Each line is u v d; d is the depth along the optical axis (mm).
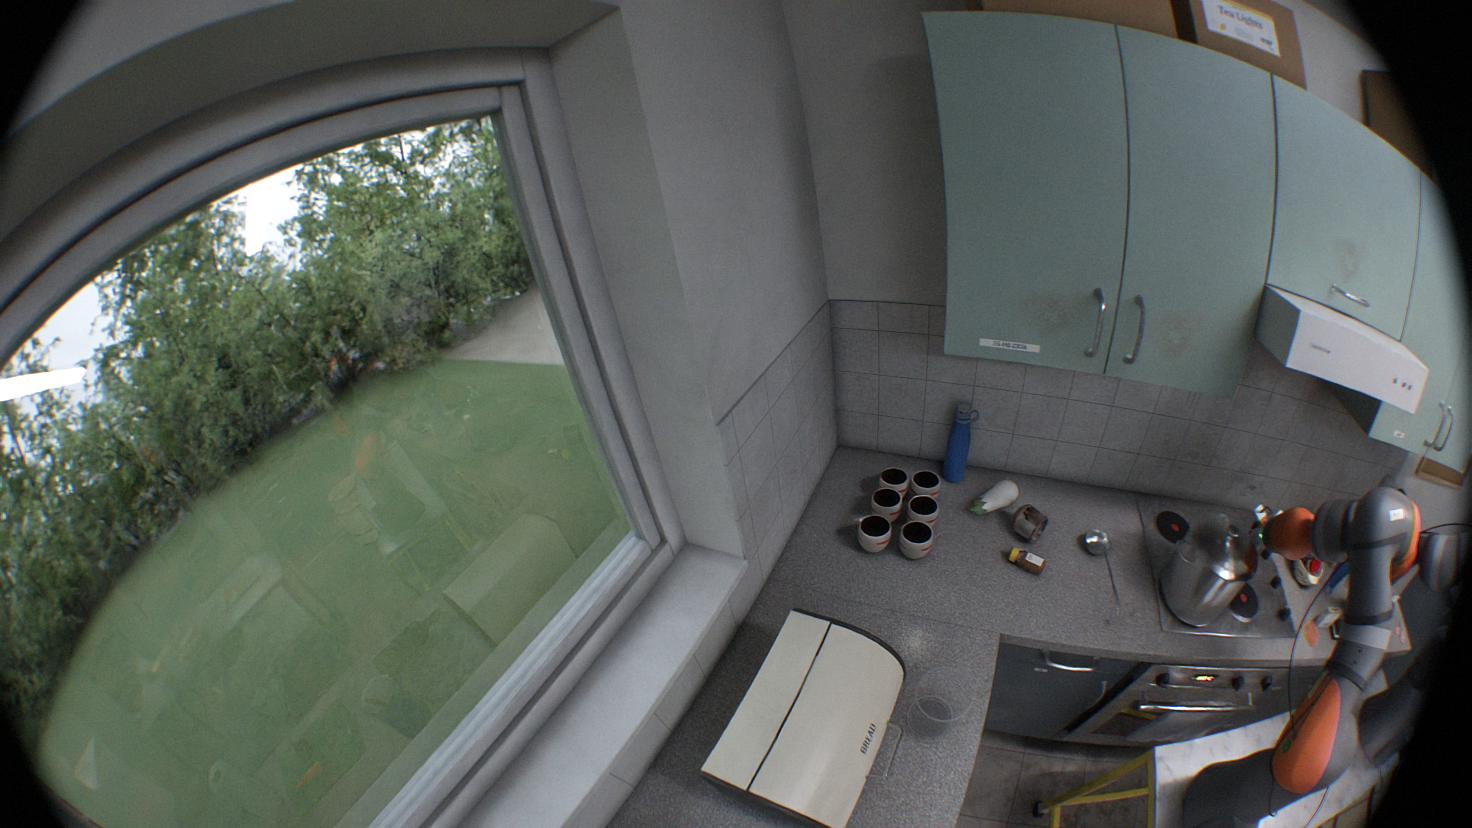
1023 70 447
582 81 498
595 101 512
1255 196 274
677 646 803
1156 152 383
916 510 1163
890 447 1421
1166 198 415
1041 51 406
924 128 833
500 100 469
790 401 1060
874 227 1056
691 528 1009
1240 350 428
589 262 665
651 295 678
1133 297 549
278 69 181
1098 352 646
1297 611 360
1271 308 325
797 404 1106
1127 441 932
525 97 492
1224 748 323
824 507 1289
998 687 976
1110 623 702
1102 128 425
